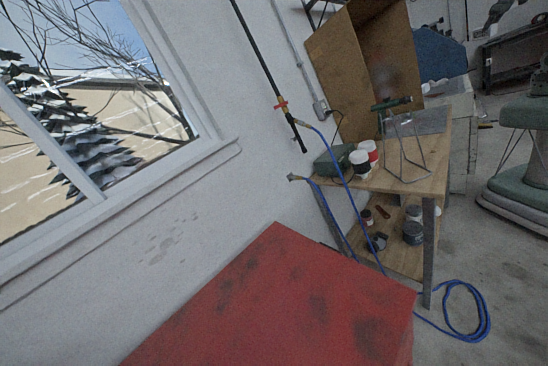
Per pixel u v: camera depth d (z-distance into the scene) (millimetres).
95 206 402
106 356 368
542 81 549
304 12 833
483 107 946
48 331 302
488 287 645
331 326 256
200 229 548
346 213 1134
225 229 607
